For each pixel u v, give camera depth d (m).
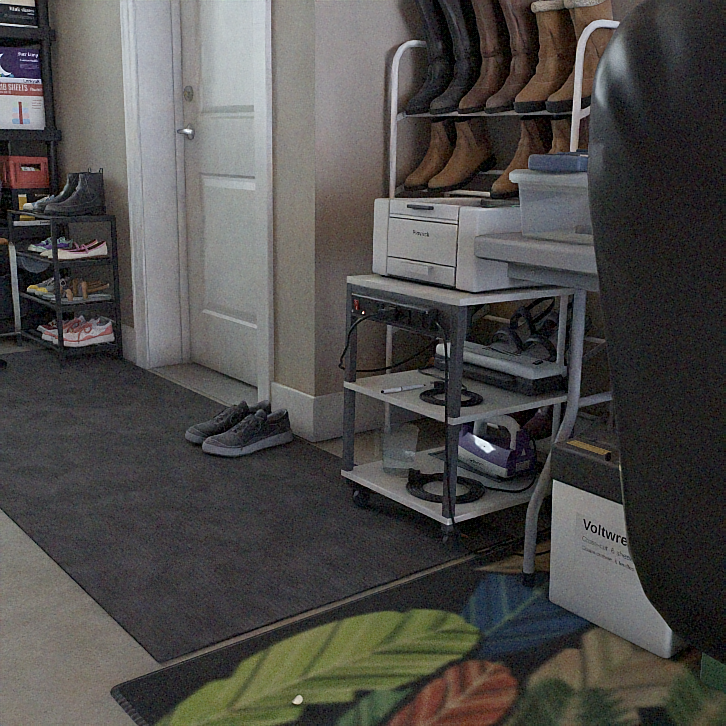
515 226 2.093
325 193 2.817
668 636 1.725
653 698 1.617
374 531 2.286
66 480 2.595
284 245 2.960
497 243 1.864
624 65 0.822
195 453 2.831
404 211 2.202
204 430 2.903
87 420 3.143
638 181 0.838
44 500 2.451
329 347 2.938
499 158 2.889
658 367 0.914
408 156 2.985
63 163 4.331
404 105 2.936
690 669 1.707
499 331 2.650
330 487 2.570
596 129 0.872
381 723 1.537
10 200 4.265
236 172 3.480
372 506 2.441
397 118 2.851
